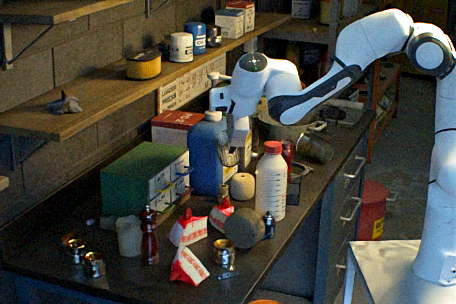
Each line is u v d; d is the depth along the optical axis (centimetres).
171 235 196.1
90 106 178.3
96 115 172.8
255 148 266.0
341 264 314.3
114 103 180.9
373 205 341.7
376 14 170.6
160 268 182.9
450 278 191.1
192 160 221.7
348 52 171.0
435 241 188.4
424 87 692.8
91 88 193.8
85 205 216.3
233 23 256.7
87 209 213.7
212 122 220.5
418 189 455.4
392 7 698.0
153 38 246.7
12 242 184.3
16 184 185.7
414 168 489.3
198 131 217.7
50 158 199.5
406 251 207.3
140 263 184.9
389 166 491.1
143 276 178.9
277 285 297.3
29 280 184.7
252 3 270.6
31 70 182.7
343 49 171.7
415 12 691.5
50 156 199.3
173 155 209.0
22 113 172.5
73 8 156.0
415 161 501.8
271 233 199.3
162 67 216.6
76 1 166.0
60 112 171.1
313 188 233.3
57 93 189.1
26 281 185.4
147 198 194.6
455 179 172.0
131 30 230.7
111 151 233.2
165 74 208.8
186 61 222.3
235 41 254.9
